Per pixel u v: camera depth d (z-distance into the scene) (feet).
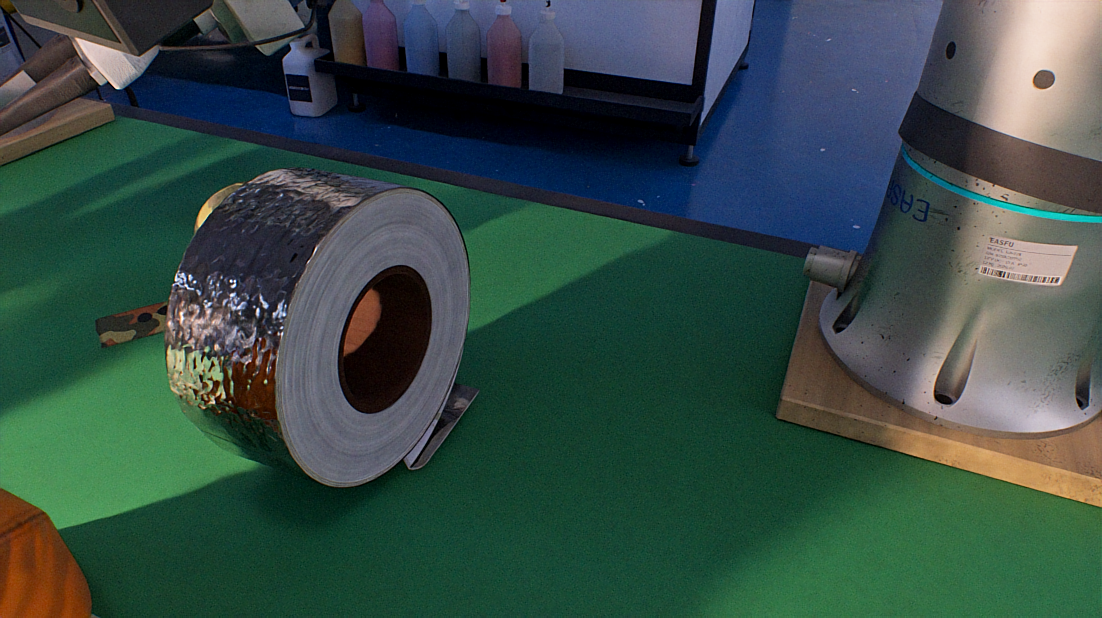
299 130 9.211
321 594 1.103
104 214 2.035
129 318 1.648
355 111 9.728
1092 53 1.017
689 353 1.584
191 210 2.062
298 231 1.015
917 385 1.347
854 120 9.811
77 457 1.315
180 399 1.082
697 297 1.757
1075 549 1.192
